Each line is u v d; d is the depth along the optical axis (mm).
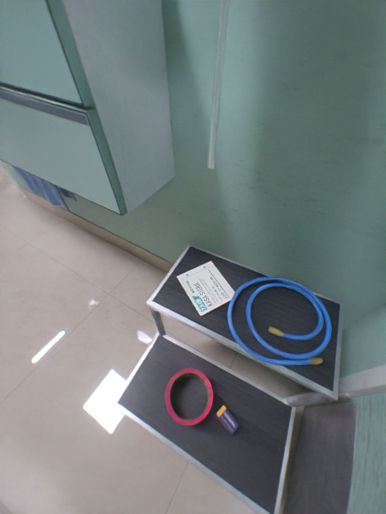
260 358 417
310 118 347
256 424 512
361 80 292
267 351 431
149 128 434
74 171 454
